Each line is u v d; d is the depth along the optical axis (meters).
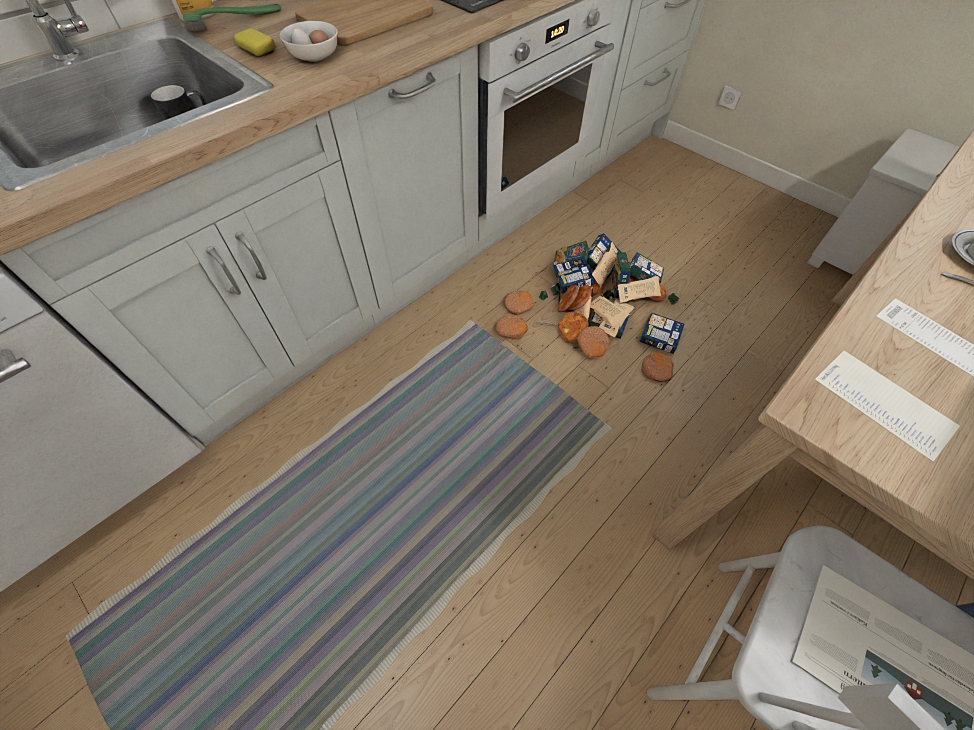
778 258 2.097
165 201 1.000
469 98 1.433
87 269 0.962
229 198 1.086
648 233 2.182
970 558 0.706
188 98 1.216
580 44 1.592
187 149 0.931
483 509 1.458
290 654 1.241
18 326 0.909
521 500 1.474
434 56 1.211
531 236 2.163
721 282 2.012
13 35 1.108
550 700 1.197
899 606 0.911
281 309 1.384
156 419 1.258
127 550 1.388
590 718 1.177
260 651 1.244
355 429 1.605
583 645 1.264
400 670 1.229
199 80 1.256
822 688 0.836
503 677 1.223
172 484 1.499
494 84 1.415
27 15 1.106
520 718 1.178
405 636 1.270
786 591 0.923
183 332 1.208
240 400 1.478
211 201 1.068
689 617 1.304
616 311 1.783
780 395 0.831
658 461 1.558
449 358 1.773
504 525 1.432
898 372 0.861
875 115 1.951
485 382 1.715
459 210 1.722
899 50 1.794
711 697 0.964
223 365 1.361
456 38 1.227
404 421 1.624
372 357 1.779
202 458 1.548
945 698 0.826
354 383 1.715
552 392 1.694
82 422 1.114
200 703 1.182
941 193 1.154
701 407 1.673
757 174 2.390
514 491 1.490
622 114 2.168
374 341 1.821
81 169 0.892
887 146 1.982
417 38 1.214
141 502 1.466
